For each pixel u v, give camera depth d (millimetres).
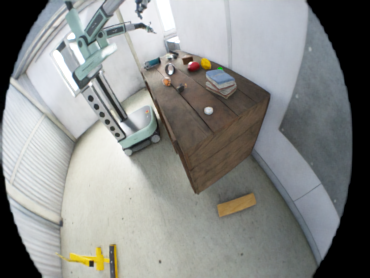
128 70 2176
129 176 1298
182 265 688
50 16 506
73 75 648
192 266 667
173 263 710
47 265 471
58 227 1048
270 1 239
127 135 1301
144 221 966
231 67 794
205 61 785
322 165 301
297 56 284
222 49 778
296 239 470
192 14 826
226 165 802
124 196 1166
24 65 603
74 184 1516
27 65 742
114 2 394
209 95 627
